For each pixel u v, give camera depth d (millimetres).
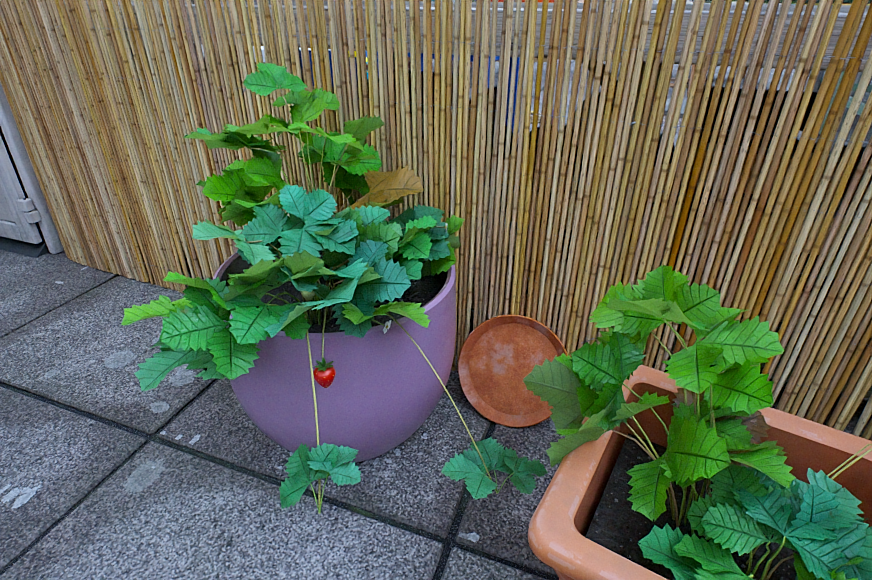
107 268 1555
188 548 795
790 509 536
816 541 516
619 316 666
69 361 1195
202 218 1274
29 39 1237
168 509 855
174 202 1292
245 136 755
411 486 897
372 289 669
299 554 787
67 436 996
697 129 751
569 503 557
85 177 1401
